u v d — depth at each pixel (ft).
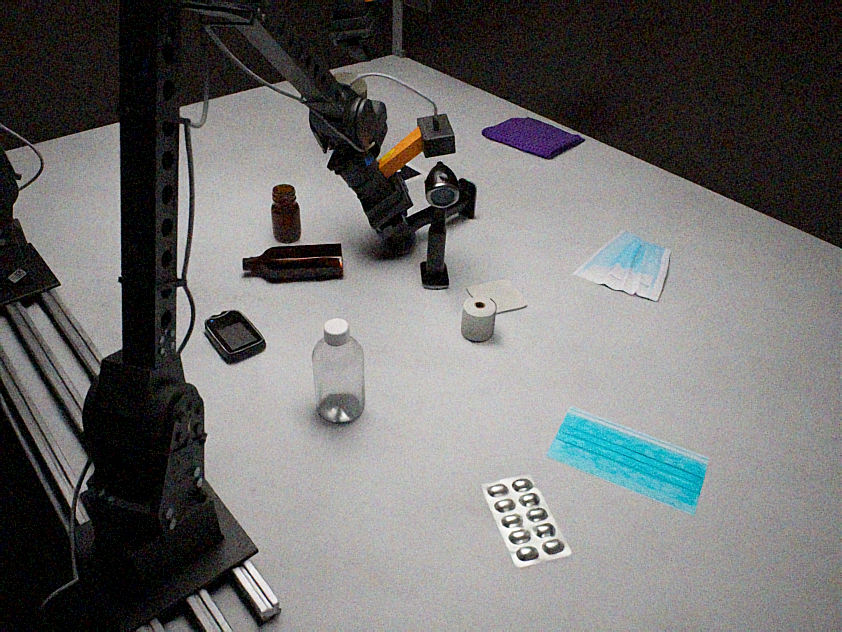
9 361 2.960
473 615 2.219
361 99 3.133
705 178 4.503
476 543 2.424
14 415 2.812
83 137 4.824
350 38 3.700
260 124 5.075
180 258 3.715
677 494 2.609
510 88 5.494
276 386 2.992
